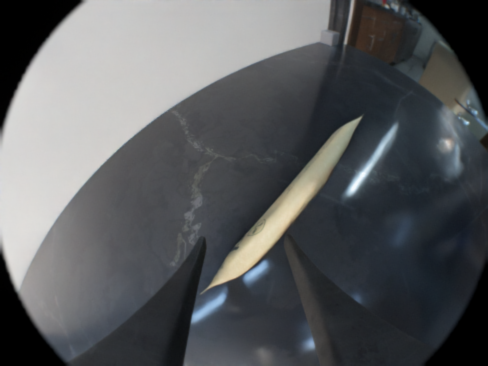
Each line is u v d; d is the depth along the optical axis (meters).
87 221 0.167
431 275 0.094
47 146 0.119
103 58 0.114
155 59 0.161
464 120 0.420
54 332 0.092
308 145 0.172
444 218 0.113
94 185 0.191
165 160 0.187
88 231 0.160
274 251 0.133
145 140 0.209
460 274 0.079
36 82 0.065
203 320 0.113
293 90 0.217
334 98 0.204
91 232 0.159
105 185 0.187
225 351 0.100
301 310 0.109
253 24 0.200
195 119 0.211
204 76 0.230
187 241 0.144
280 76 0.238
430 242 0.108
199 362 0.095
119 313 0.116
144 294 0.125
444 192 0.124
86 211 0.174
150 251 0.143
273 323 0.108
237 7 0.161
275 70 0.248
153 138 0.208
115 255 0.144
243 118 0.200
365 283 0.109
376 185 0.144
